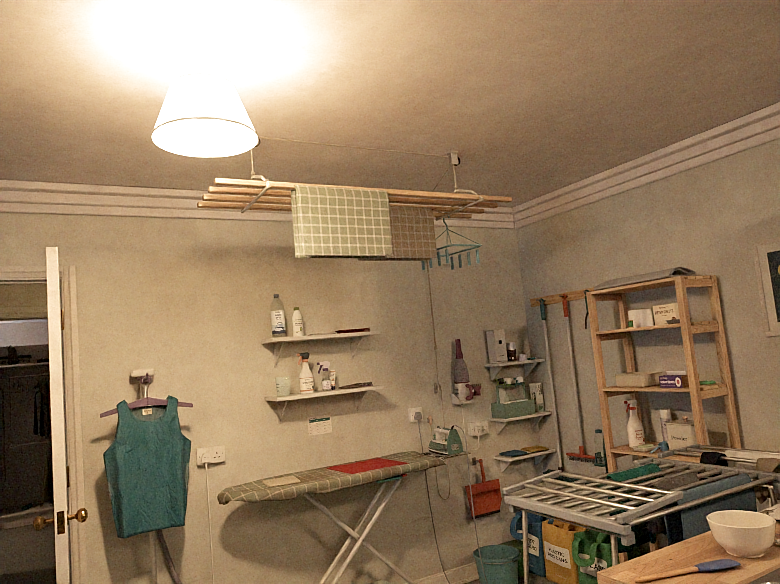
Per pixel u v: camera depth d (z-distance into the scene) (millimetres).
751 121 2794
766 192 2836
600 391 3339
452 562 3777
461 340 4035
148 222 3163
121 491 2693
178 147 1819
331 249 2381
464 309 4081
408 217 2835
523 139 2884
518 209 4222
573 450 3971
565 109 2555
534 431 4235
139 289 3098
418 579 3643
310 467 3413
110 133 2380
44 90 1986
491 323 4177
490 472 4007
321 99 2243
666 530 1977
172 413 2866
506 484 4058
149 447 2797
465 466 3918
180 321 3175
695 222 3158
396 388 3748
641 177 3417
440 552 3745
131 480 2738
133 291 3083
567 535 3560
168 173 2913
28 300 4421
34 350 7156
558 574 3643
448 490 3832
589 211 3788
